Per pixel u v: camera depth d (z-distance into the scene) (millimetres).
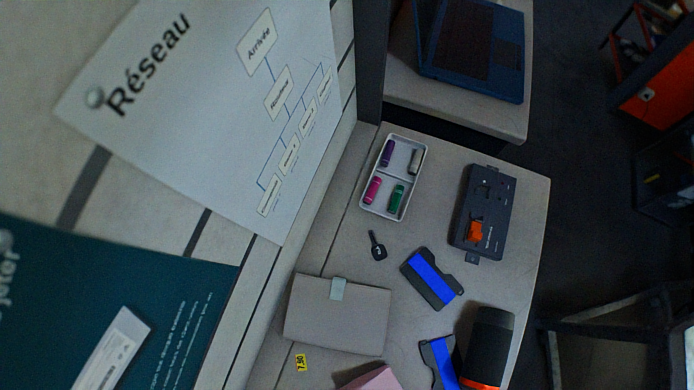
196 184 157
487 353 330
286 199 309
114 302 115
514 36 572
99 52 76
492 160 486
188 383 206
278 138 241
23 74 54
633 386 998
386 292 404
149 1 86
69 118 74
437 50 557
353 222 458
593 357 1085
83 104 78
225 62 144
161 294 151
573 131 1508
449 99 532
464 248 422
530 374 1093
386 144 489
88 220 94
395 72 559
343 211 465
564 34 1805
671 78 1084
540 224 443
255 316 334
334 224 458
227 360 284
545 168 1434
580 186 1389
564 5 1941
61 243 82
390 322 405
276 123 228
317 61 261
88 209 93
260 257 293
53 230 78
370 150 502
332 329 384
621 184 1380
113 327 116
